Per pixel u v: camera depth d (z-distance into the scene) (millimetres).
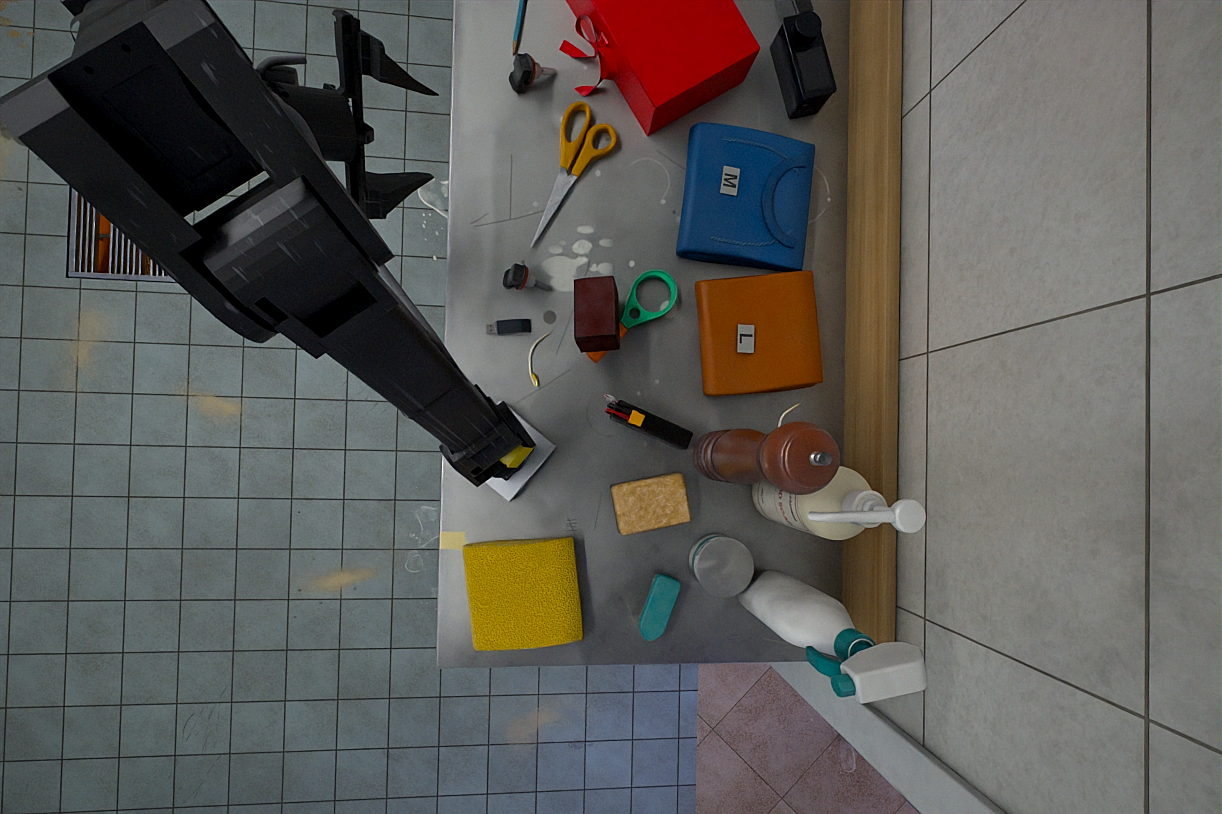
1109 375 360
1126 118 353
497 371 611
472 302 609
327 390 1432
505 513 609
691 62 582
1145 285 340
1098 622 364
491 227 613
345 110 431
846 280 655
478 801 1456
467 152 611
